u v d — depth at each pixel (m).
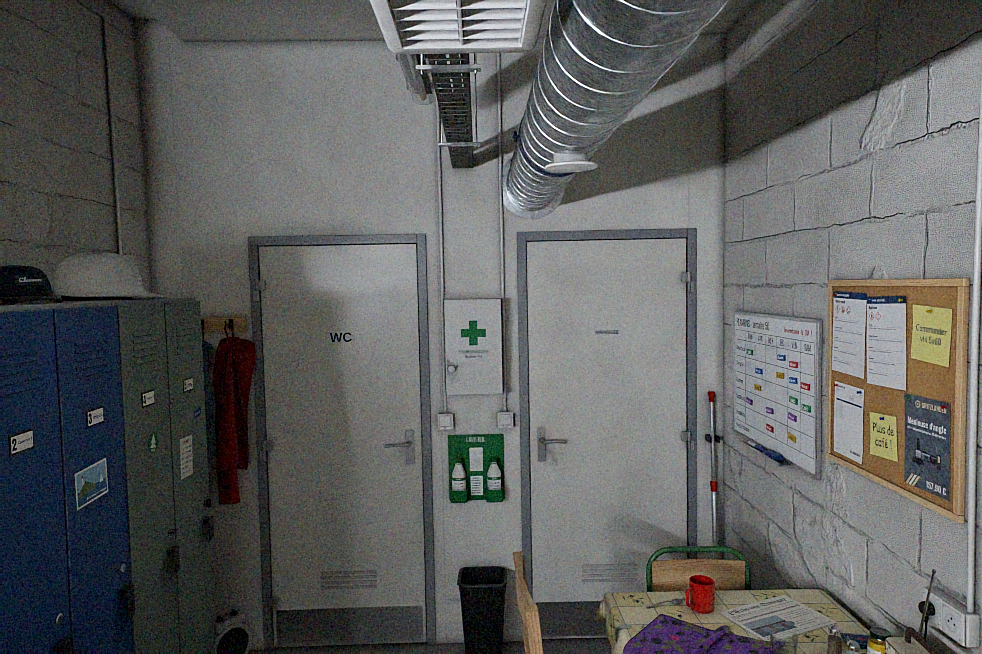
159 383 2.292
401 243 3.343
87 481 1.873
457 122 2.395
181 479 2.445
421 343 3.358
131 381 2.112
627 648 2.022
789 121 2.638
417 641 3.466
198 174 3.296
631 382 3.395
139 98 3.260
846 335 2.233
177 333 2.430
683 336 3.383
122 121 3.098
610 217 3.339
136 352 2.145
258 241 3.313
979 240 1.649
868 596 2.177
